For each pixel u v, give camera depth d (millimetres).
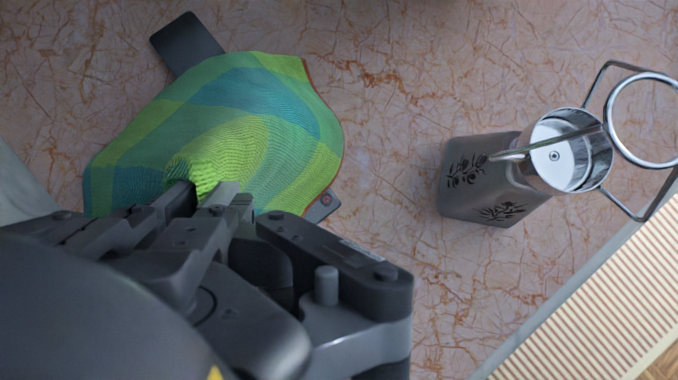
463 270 350
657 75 187
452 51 369
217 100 264
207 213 147
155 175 212
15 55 343
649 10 386
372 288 101
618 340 1237
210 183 180
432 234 351
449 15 372
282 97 275
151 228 146
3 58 342
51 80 343
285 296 139
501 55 372
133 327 54
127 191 236
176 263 93
